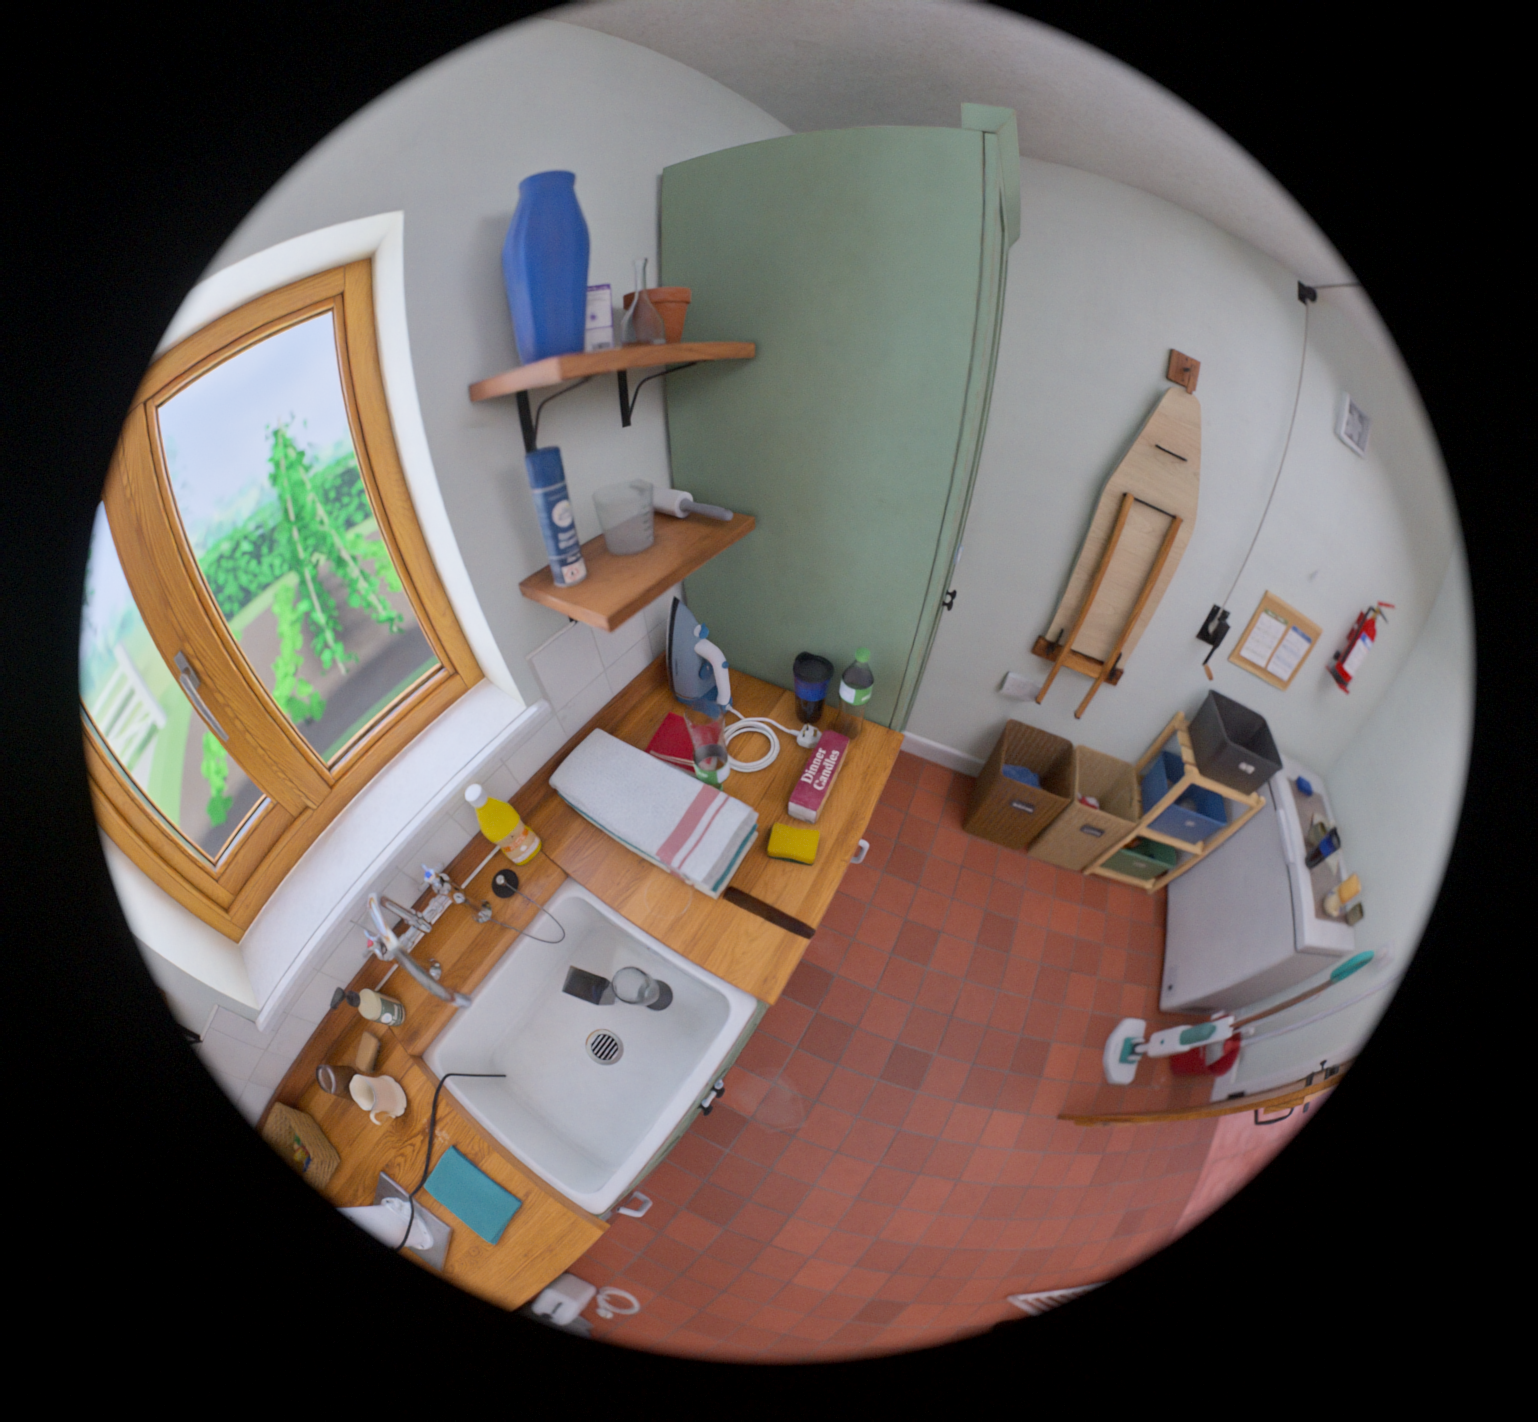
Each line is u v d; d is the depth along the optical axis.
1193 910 1.039
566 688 0.814
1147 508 0.893
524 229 0.255
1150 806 1.228
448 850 0.605
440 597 0.637
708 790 0.748
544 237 0.272
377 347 0.324
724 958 0.608
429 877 0.483
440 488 0.442
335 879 0.400
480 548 0.543
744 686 1.100
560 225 0.271
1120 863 1.377
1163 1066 0.688
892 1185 0.624
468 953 0.539
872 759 0.932
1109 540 1.012
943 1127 0.786
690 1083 0.459
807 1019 1.153
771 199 0.404
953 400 0.526
